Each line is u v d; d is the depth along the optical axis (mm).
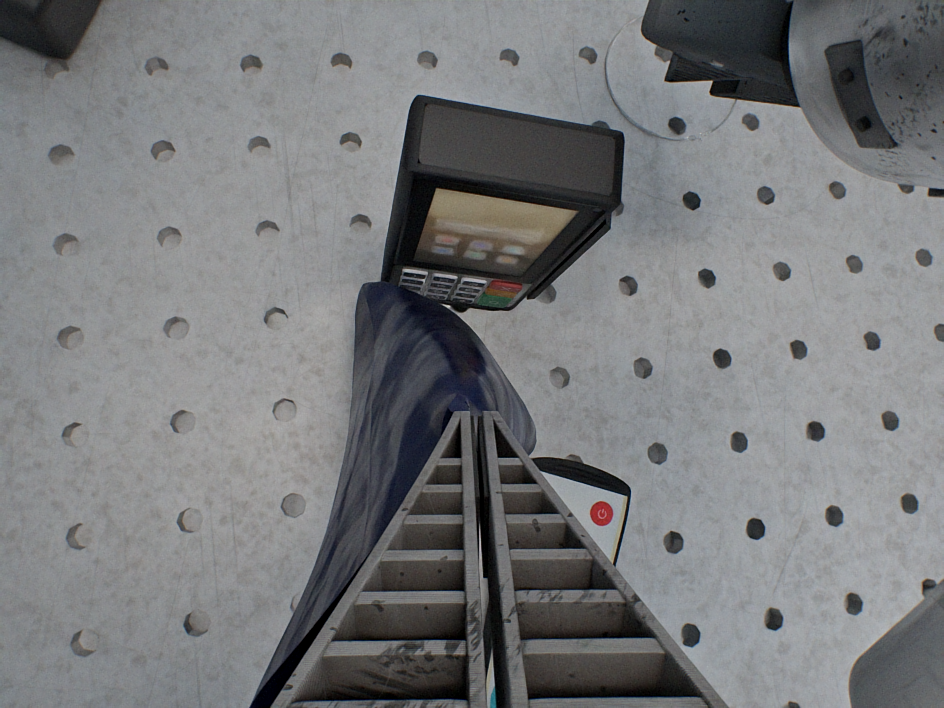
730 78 324
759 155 451
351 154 405
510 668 100
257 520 362
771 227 443
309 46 412
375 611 113
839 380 432
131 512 352
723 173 444
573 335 408
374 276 394
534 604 113
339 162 403
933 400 440
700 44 264
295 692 96
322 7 418
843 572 410
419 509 143
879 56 174
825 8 193
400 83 418
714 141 447
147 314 370
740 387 420
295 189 396
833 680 398
